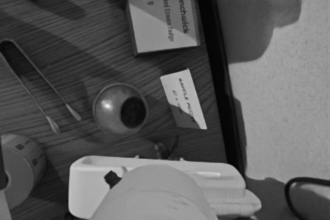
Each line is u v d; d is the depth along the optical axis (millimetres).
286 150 256
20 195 219
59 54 260
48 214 279
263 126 288
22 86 249
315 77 191
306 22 184
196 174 197
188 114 297
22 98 251
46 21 249
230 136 371
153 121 317
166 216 77
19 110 251
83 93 276
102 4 270
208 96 347
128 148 309
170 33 270
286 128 246
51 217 281
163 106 320
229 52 317
